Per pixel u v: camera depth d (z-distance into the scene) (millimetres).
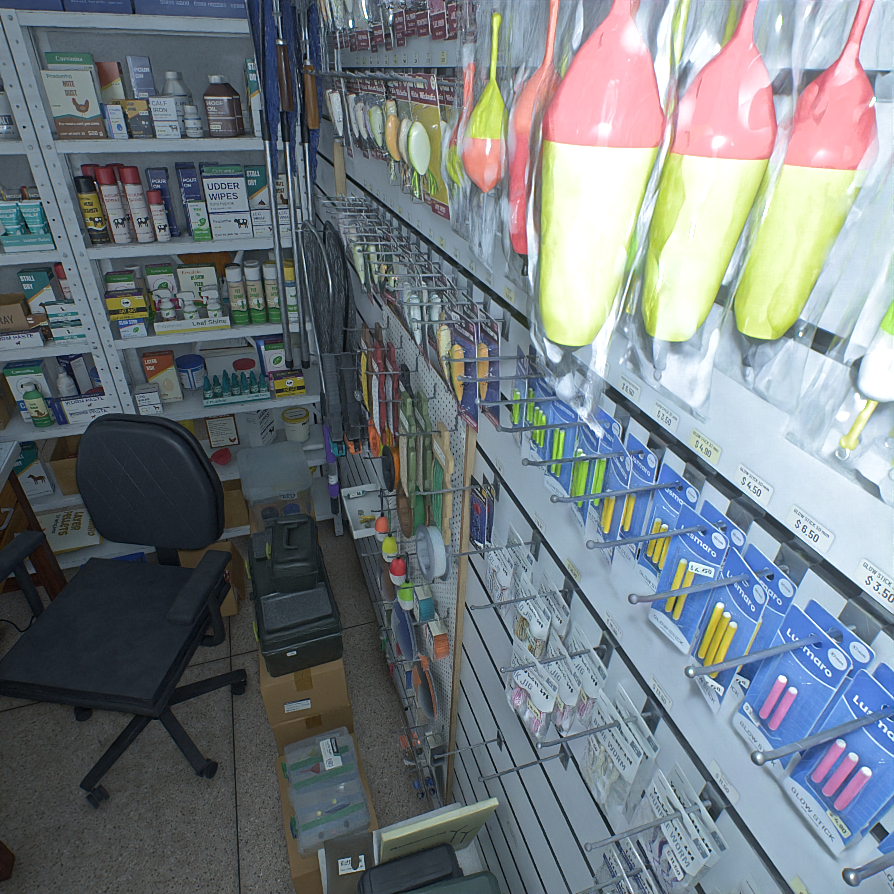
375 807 1730
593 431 450
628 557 467
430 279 819
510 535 677
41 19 1471
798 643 276
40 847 1606
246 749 1866
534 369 571
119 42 2632
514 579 665
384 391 1069
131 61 1644
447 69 708
